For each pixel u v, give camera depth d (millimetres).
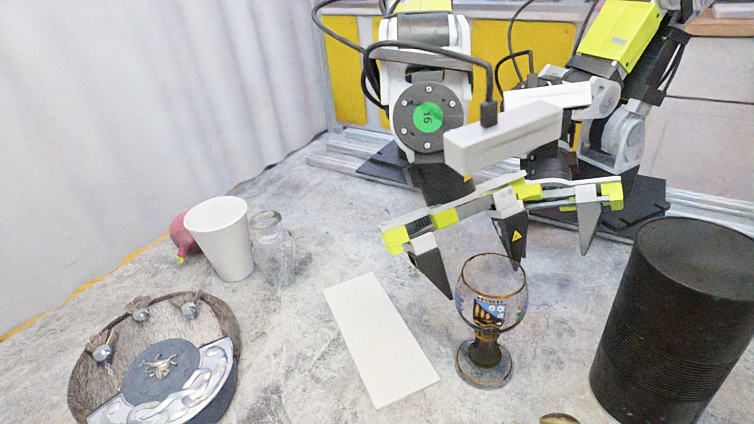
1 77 496
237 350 497
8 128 513
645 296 330
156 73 656
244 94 826
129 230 682
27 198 551
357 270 625
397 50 348
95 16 571
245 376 483
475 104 2140
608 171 638
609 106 528
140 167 676
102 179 627
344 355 499
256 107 864
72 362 517
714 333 305
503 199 409
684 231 370
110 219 655
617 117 589
